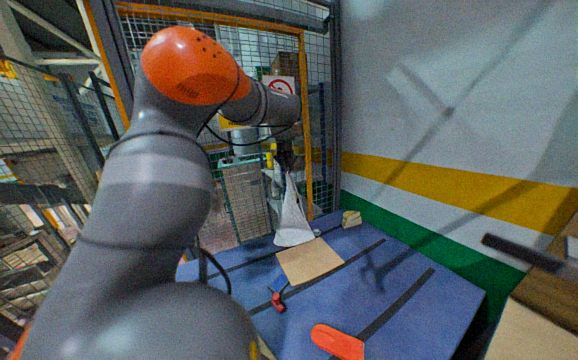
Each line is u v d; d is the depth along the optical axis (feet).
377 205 2.829
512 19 0.989
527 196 1.139
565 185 0.952
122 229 0.401
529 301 1.172
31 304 3.742
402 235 2.436
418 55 1.651
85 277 0.347
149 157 0.477
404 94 1.930
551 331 0.989
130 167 0.446
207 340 0.386
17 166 4.089
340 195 3.846
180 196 0.516
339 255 2.313
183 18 1.749
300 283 1.887
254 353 0.479
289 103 1.579
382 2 1.815
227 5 1.865
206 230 7.856
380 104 2.299
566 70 0.849
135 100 0.696
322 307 1.593
